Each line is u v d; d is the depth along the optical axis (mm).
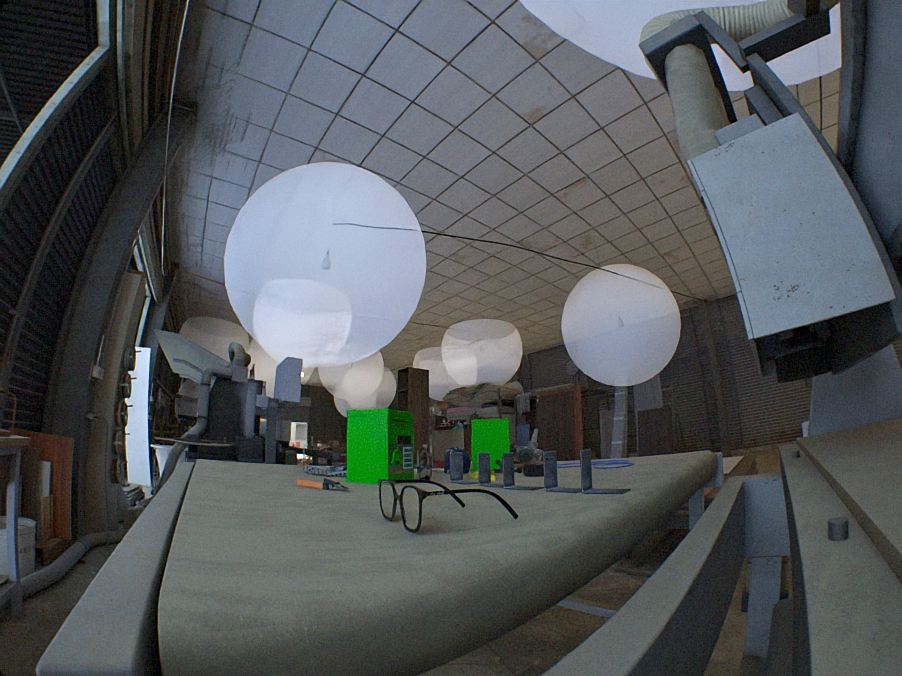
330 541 292
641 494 499
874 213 266
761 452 6284
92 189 1875
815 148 297
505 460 718
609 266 6472
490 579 247
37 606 606
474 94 3008
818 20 265
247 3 1726
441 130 3480
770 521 690
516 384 10788
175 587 134
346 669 146
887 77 129
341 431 19959
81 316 1745
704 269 6544
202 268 5881
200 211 4253
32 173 1016
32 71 1085
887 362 573
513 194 4609
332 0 1893
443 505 521
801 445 603
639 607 274
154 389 6991
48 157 1106
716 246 5609
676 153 3569
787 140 330
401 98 3014
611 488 565
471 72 2746
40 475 1113
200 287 6660
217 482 560
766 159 358
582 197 4618
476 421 1255
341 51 2393
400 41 2374
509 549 292
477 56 2569
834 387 701
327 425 19492
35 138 872
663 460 920
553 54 2510
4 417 1087
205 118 2753
